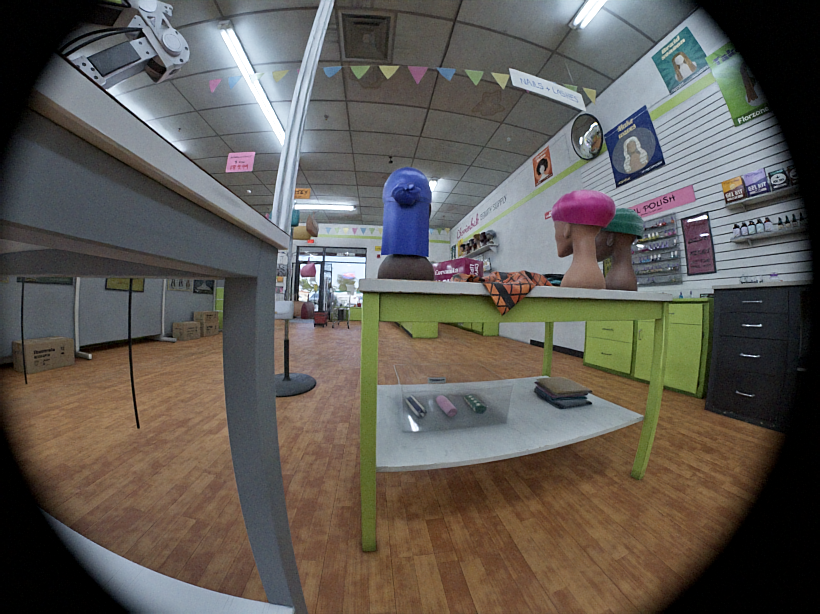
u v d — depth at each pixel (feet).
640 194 5.724
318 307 25.134
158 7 0.585
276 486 0.754
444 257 26.601
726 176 3.051
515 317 1.744
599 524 1.462
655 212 5.264
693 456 1.854
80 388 2.954
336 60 6.551
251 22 4.647
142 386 3.914
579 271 2.102
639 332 5.127
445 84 7.575
